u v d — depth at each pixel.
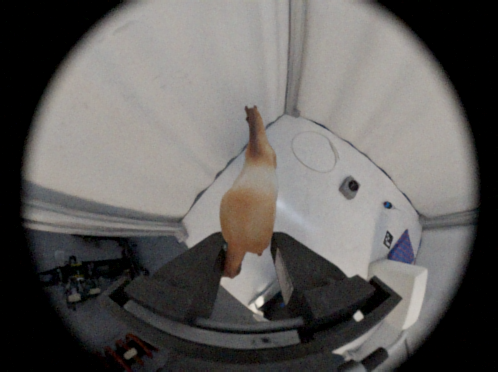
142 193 0.158
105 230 0.090
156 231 0.202
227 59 0.113
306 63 0.171
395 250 0.146
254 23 0.064
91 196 0.069
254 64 0.144
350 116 0.219
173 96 0.107
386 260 0.141
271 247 0.099
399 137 0.126
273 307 0.168
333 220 0.240
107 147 0.073
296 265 0.054
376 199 0.223
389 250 0.163
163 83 0.082
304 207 0.266
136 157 0.122
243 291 0.222
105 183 0.086
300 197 0.275
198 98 0.143
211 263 0.056
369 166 0.258
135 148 0.112
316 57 0.138
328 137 0.317
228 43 0.086
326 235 0.233
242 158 0.341
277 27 0.082
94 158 0.060
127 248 0.960
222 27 0.057
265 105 0.283
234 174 0.328
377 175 0.242
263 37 0.100
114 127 0.068
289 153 0.320
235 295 0.221
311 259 0.057
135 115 0.080
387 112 0.117
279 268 0.066
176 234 0.272
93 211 0.078
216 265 0.060
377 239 0.189
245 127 0.294
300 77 0.226
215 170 0.325
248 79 0.170
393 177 0.212
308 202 0.268
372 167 0.254
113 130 0.069
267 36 0.100
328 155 0.297
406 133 0.101
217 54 0.097
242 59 0.124
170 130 0.145
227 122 0.225
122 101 0.055
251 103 0.233
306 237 0.242
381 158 0.220
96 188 0.073
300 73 0.213
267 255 0.246
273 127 0.365
